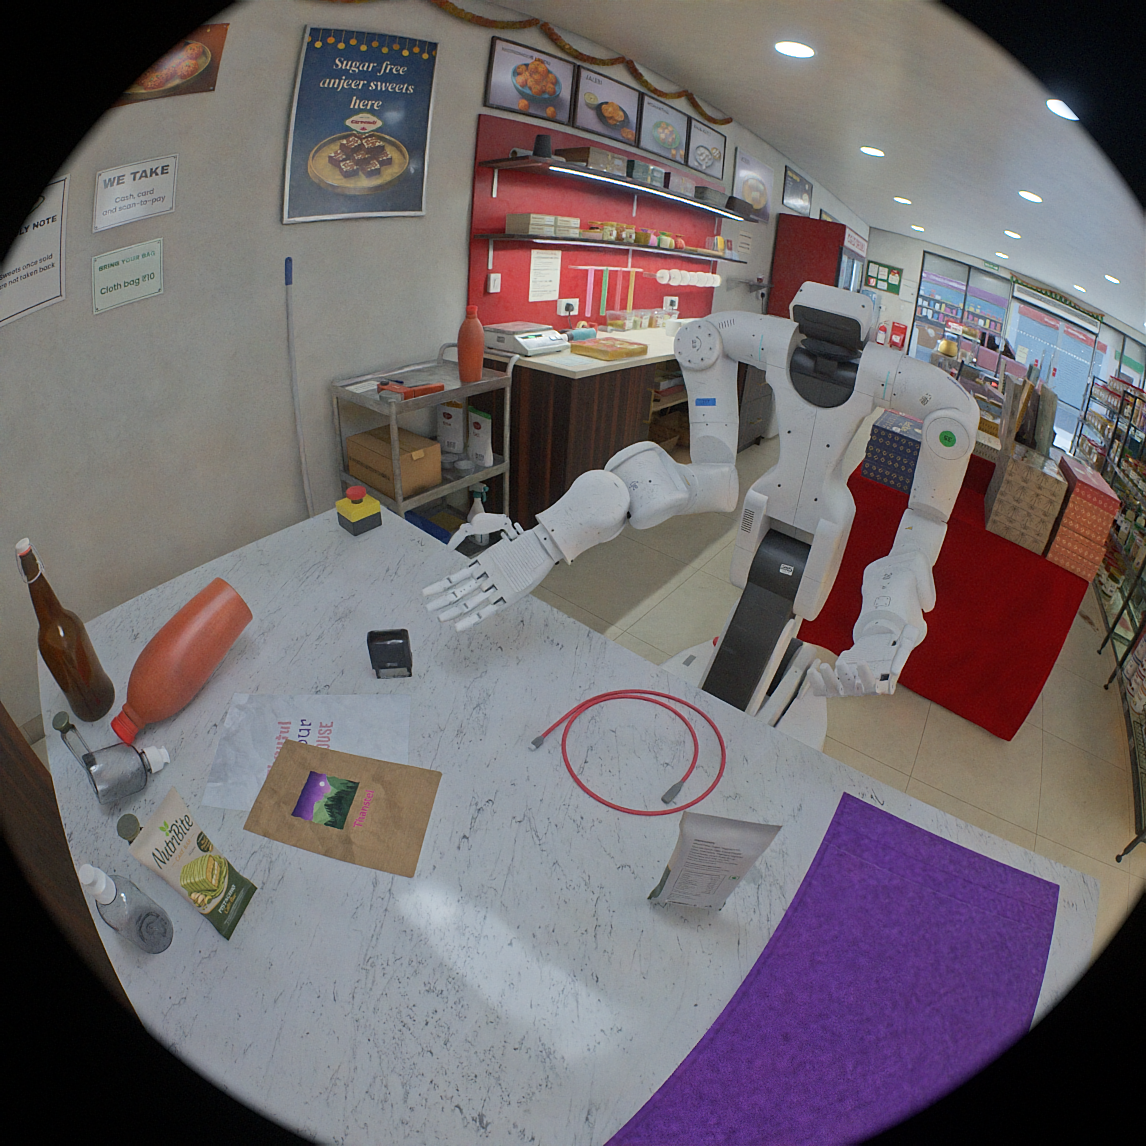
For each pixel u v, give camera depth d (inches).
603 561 99.24
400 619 32.18
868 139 107.55
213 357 56.14
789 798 22.86
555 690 28.37
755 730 26.60
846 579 74.15
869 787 23.15
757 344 33.65
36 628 43.16
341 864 18.20
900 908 16.94
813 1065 11.32
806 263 169.55
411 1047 11.97
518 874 19.14
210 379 57.06
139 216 37.94
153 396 50.94
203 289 50.66
